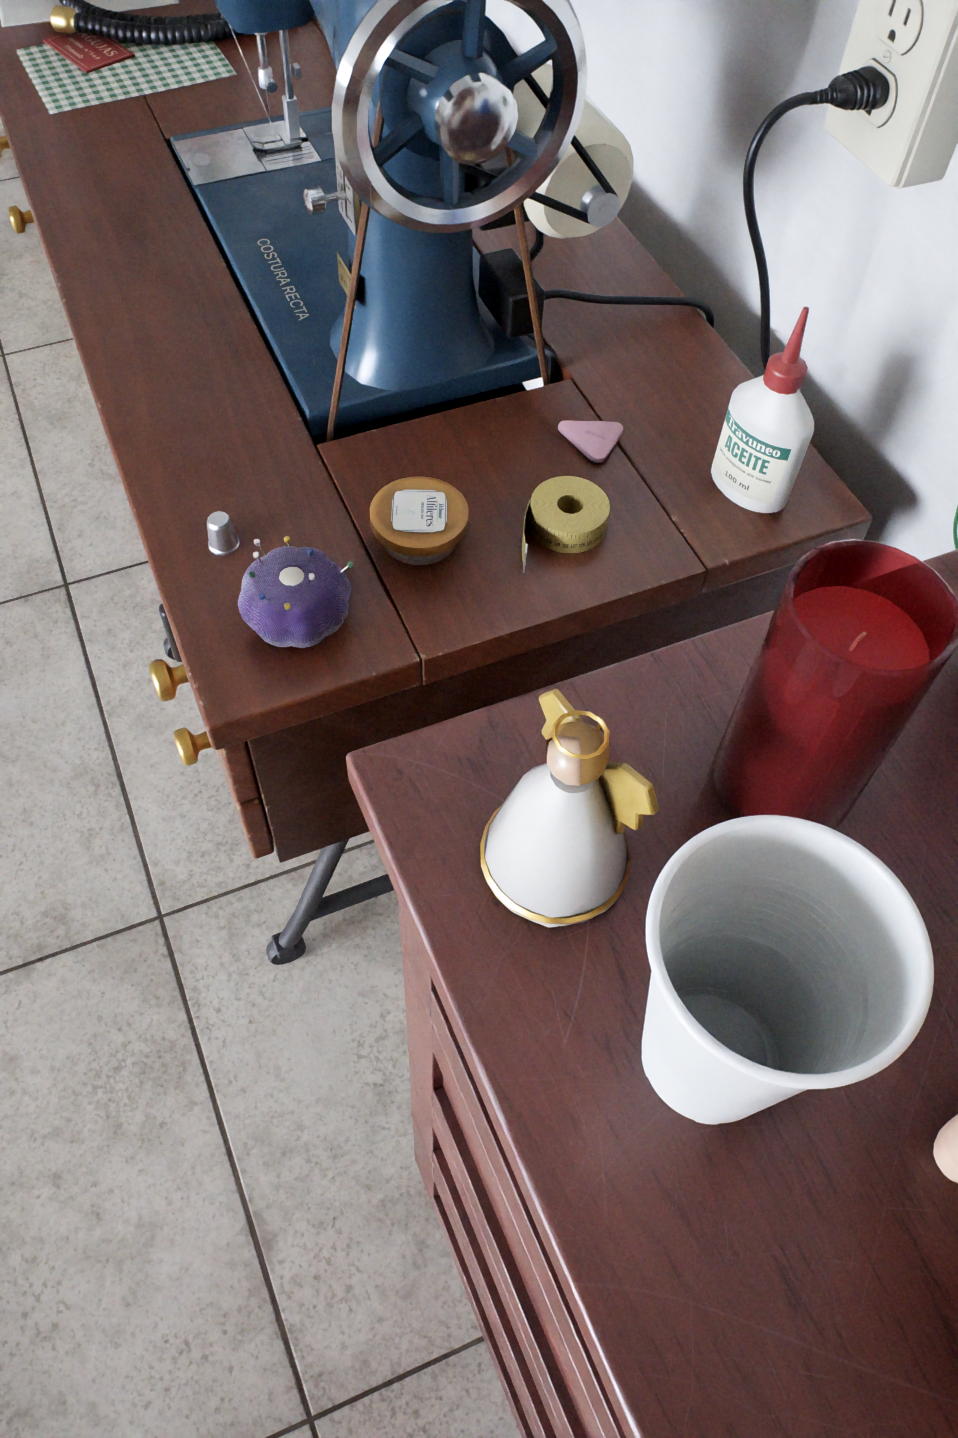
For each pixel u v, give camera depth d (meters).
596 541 0.657
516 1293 0.653
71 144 0.893
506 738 0.474
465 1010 0.406
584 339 0.770
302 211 0.840
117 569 1.627
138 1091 1.207
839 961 0.351
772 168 0.739
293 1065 1.230
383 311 0.696
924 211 0.625
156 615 1.581
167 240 0.820
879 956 0.329
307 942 1.312
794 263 0.750
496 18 1.045
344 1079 1.223
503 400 0.731
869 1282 0.359
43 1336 1.069
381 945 1.314
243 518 0.663
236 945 1.307
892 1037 0.298
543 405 0.729
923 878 0.443
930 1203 0.373
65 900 1.331
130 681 1.515
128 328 0.760
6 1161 1.160
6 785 1.417
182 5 1.039
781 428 0.624
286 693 0.592
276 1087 1.216
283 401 0.723
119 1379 1.051
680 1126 0.385
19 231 1.070
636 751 0.473
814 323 0.751
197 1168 1.164
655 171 0.874
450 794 0.458
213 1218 1.137
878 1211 0.371
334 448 0.699
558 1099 0.389
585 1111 0.387
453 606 0.630
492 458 0.699
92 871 1.353
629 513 0.676
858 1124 0.388
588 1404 0.511
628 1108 0.388
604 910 0.429
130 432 0.702
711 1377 0.342
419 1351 1.076
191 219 0.837
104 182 0.862
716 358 0.764
